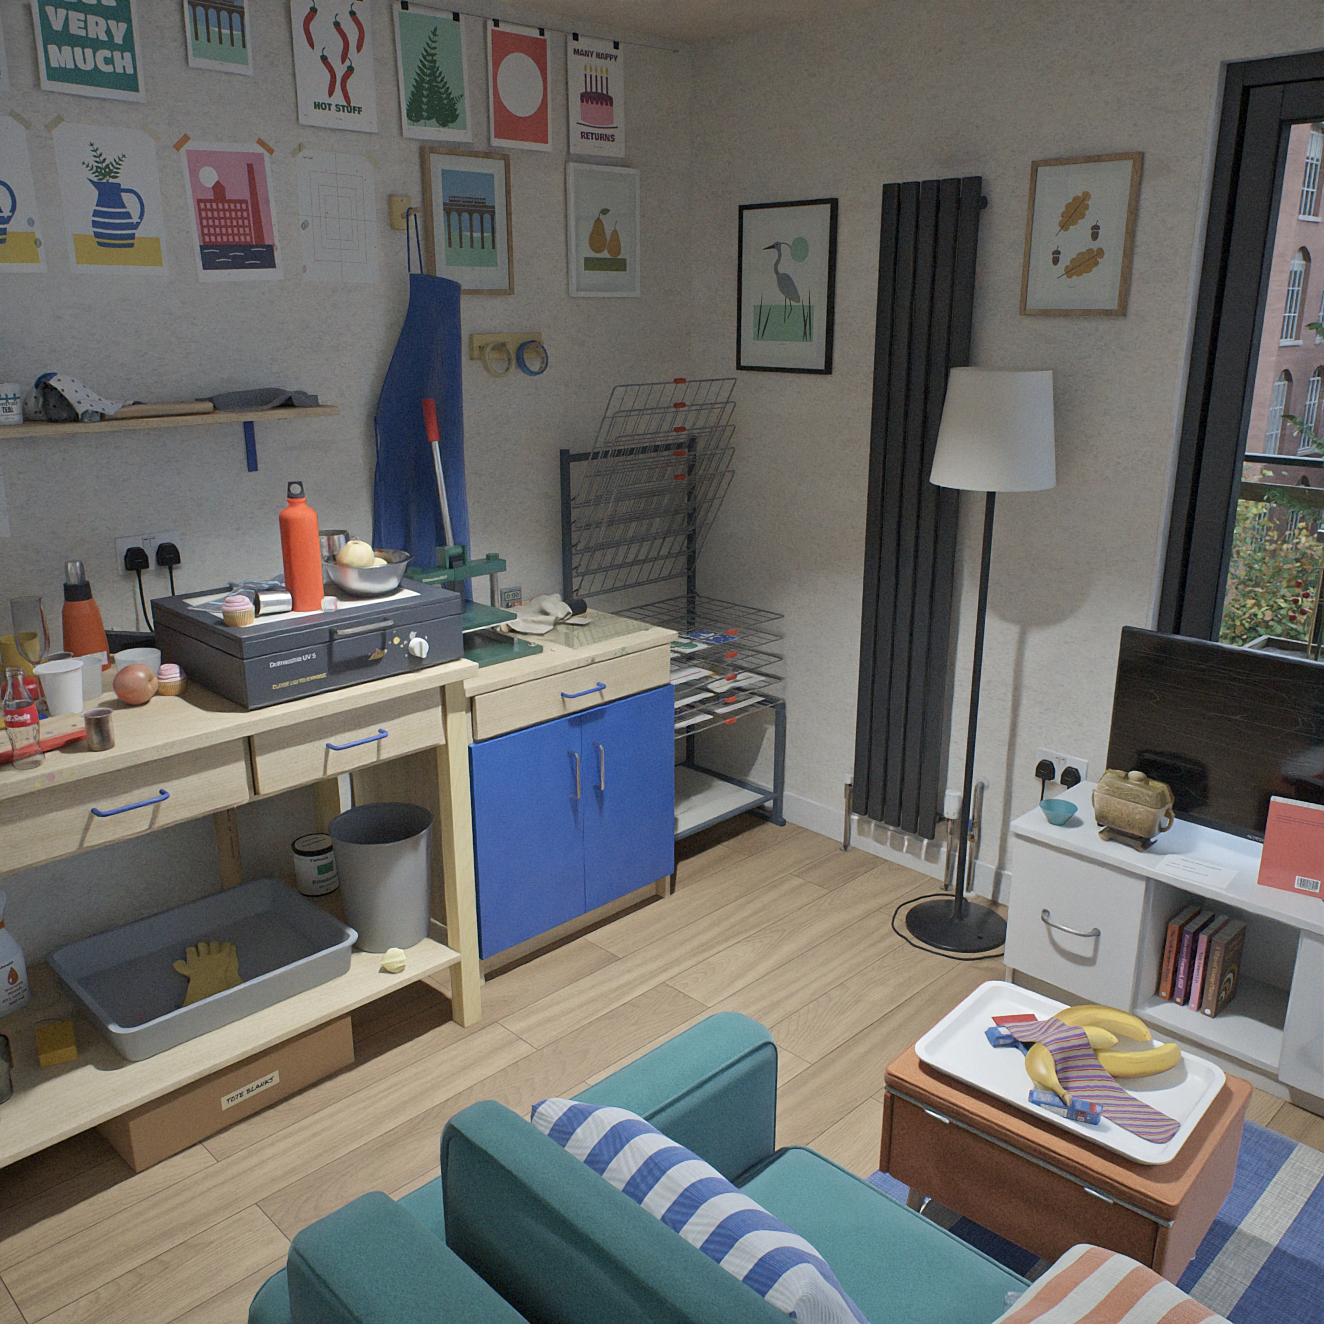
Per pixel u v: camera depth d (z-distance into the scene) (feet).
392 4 9.496
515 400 11.149
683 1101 5.489
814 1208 5.494
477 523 11.135
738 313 11.940
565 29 10.687
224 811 9.463
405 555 8.502
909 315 10.359
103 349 8.512
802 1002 9.614
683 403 11.456
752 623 12.790
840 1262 5.167
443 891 9.926
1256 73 8.408
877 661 11.370
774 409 11.968
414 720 8.290
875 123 10.491
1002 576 10.520
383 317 10.012
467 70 10.032
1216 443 9.137
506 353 10.797
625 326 11.910
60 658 7.880
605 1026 9.299
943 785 11.440
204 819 9.815
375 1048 9.028
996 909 11.082
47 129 7.975
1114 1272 4.485
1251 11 8.234
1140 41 8.788
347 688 7.945
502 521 11.336
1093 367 9.547
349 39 9.256
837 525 11.704
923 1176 6.815
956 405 9.245
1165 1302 4.313
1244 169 8.605
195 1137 7.999
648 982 9.900
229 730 7.256
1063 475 9.918
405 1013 9.472
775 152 11.315
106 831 6.915
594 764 10.149
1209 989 8.910
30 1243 7.160
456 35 9.893
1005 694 10.745
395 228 9.846
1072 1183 6.169
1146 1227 5.934
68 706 7.405
